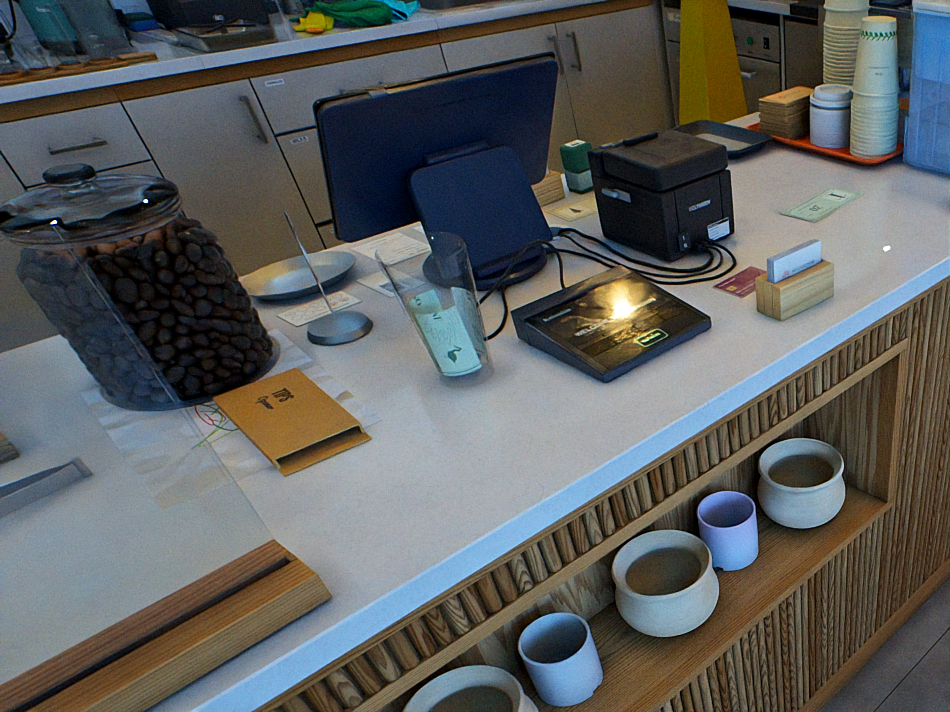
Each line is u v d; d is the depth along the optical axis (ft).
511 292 3.469
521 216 3.538
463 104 3.150
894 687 5.599
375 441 2.650
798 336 3.198
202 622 1.922
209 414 2.758
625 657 3.857
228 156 7.187
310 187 7.804
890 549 5.121
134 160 6.699
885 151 4.769
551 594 3.734
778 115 4.955
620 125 10.228
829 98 4.773
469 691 3.479
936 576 6.136
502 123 3.375
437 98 3.039
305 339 3.151
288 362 3.019
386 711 3.266
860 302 3.423
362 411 2.778
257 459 2.571
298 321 3.250
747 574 4.281
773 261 3.162
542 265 3.620
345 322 3.157
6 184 6.176
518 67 3.207
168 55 6.678
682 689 3.828
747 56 9.450
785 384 3.326
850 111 4.834
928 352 4.298
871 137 4.689
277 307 3.350
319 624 2.057
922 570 5.808
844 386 3.723
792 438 4.798
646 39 9.970
